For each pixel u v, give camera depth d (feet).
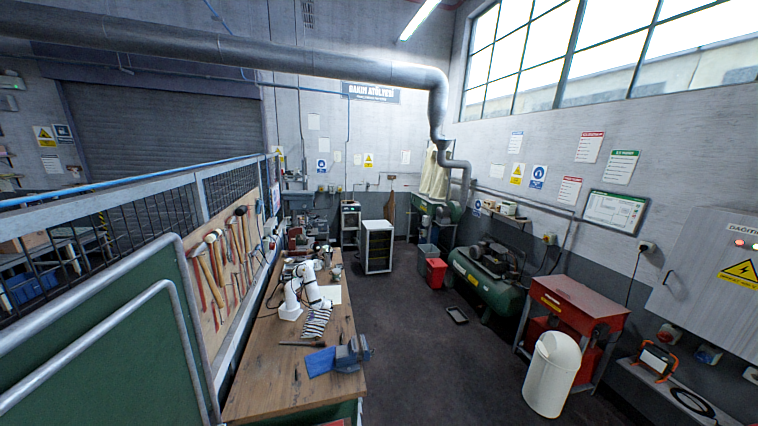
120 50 8.002
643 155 6.271
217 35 8.278
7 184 11.679
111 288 1.731
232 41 8.384
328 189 15.821
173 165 13.095
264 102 13.385
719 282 4.687
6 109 10.693
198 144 13.098
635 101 6.401
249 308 5.285
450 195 14.290
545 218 9.071
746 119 4.744
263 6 12.101
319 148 14.880
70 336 1.444
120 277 1.811
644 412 6.388
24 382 1.100
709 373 5.287
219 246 4.041
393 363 8.013
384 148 15.941
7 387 1.153
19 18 6.964
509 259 10.879
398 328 9.567
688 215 5.060
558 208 8.405
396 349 8.572
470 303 11.399
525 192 9.929
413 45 14.456
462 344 8.965
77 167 12.122
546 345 6.601
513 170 10.504
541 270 9.296
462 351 8.653
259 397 3.983
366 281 12.719
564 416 6.692
